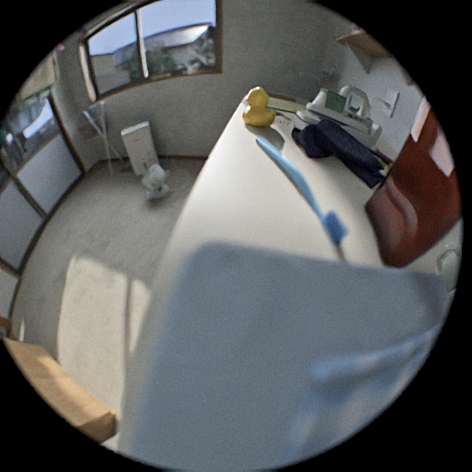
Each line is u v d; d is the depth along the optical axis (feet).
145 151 4.541
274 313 0.191
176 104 3.892
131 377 0.177
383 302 0.169
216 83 3.204
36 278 2.592
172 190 4.632
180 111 4.098
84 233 3.704
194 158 5.613
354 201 0.453
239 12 1.182
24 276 2.489
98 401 1.086
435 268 0.223
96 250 3.381
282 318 0.186
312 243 0.352
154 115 4.260
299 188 0.475
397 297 0.165
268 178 0.500
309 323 0.177
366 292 0.189
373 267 0.219
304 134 0.614
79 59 1.651
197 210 0.415
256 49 2.134
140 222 3.917
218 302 0.203
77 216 4.136
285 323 0.181
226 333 0.178
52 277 2.746
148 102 3.831
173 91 3.507
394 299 0.165
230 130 0.774
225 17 1.372
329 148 0.610
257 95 0.667
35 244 3.346
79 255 3.259
